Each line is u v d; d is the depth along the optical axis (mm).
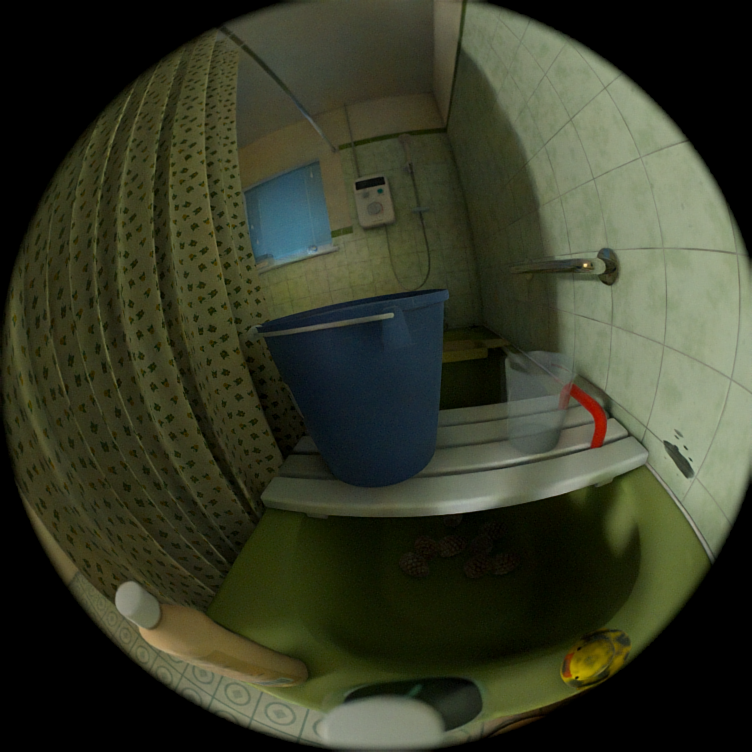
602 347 405
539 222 556
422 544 588
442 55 512
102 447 157
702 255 96
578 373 520
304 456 473
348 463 344
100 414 151
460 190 1276
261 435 453
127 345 206
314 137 1230
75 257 123
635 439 284
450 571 531
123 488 173
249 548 289
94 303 152
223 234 388
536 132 357
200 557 224
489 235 1050
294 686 90
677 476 166
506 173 638
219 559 267
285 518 353
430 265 1382
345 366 269
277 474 479
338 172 1327
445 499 317
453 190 1283
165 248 269
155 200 241
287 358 286
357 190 1282
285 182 1427
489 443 414
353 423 304
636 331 286
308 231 1556
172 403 296
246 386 427
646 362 267
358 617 342
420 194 1323
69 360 124
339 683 102
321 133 1005
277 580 238
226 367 410
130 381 221
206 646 53
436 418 381
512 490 299
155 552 166
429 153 1205
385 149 1229
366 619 358
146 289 248
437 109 1055
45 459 60
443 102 913
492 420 492
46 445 64
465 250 1412
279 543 302
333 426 313
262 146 1268
